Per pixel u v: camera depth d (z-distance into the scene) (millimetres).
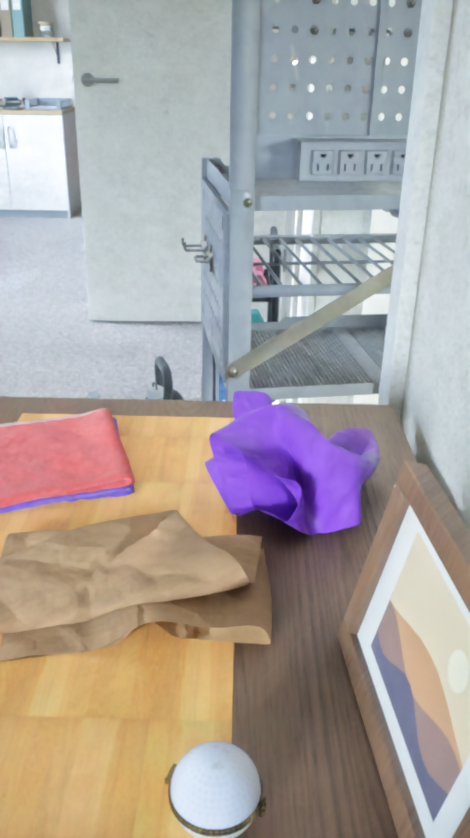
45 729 387
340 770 369
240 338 1336
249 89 1151
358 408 755
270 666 432
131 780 360
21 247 4574
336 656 440
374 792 358
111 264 3194
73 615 443
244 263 1275
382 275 1321
